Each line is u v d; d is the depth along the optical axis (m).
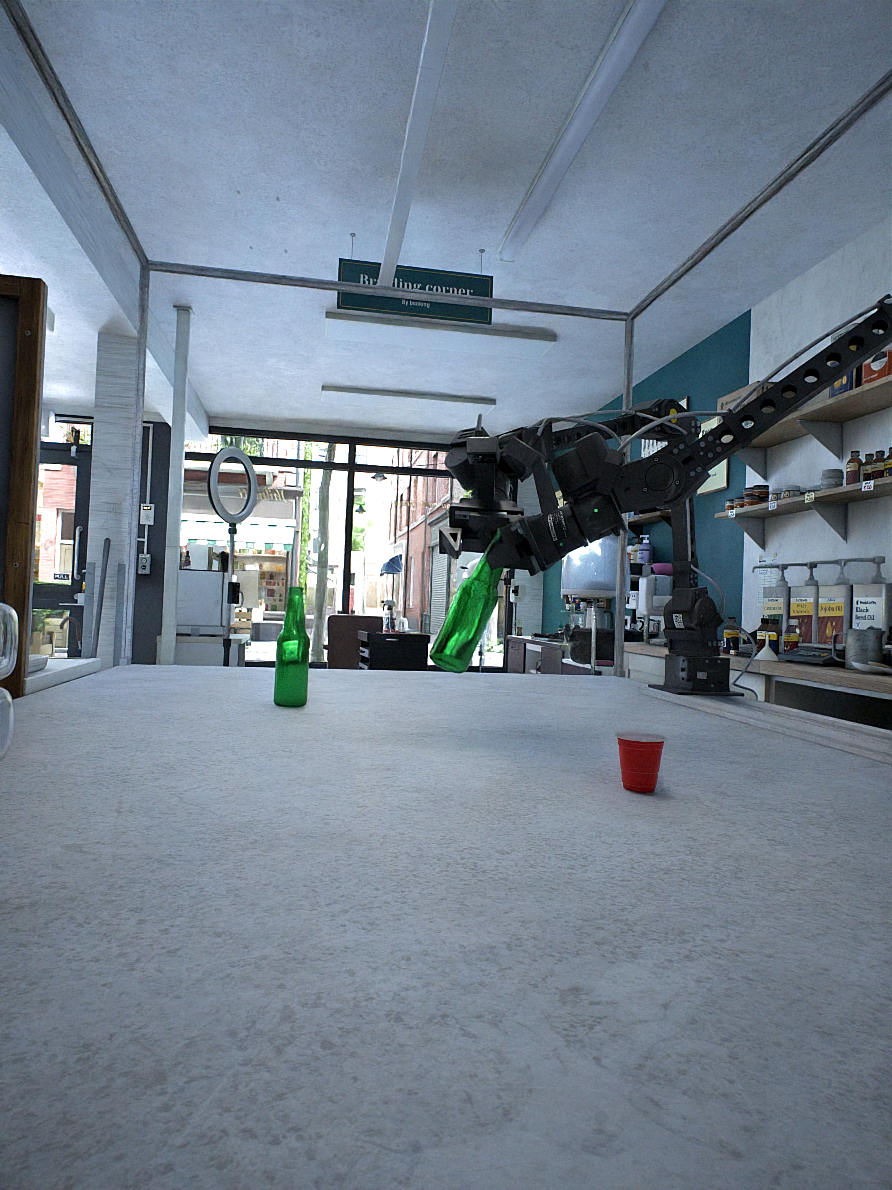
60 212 2.568
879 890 0.511
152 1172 0.237
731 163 2.493
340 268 3.051
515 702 1.452
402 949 0.395
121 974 0.359
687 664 1.522
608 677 2.092
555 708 1.386
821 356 0.867
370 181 2.677
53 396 5.810
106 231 3.112
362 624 5.346
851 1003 0.359
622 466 0.921
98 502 3.709
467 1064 0.298
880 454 2.677
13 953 0.376
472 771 0.828
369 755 0.893
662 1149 0.256
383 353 4.502
